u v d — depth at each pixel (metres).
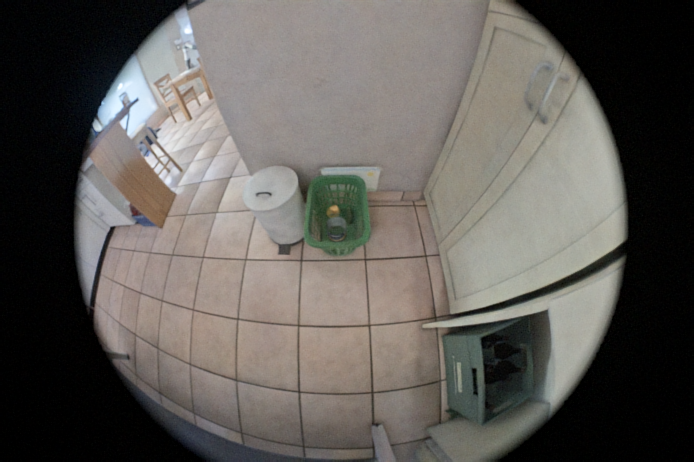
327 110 0.655
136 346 0.567
